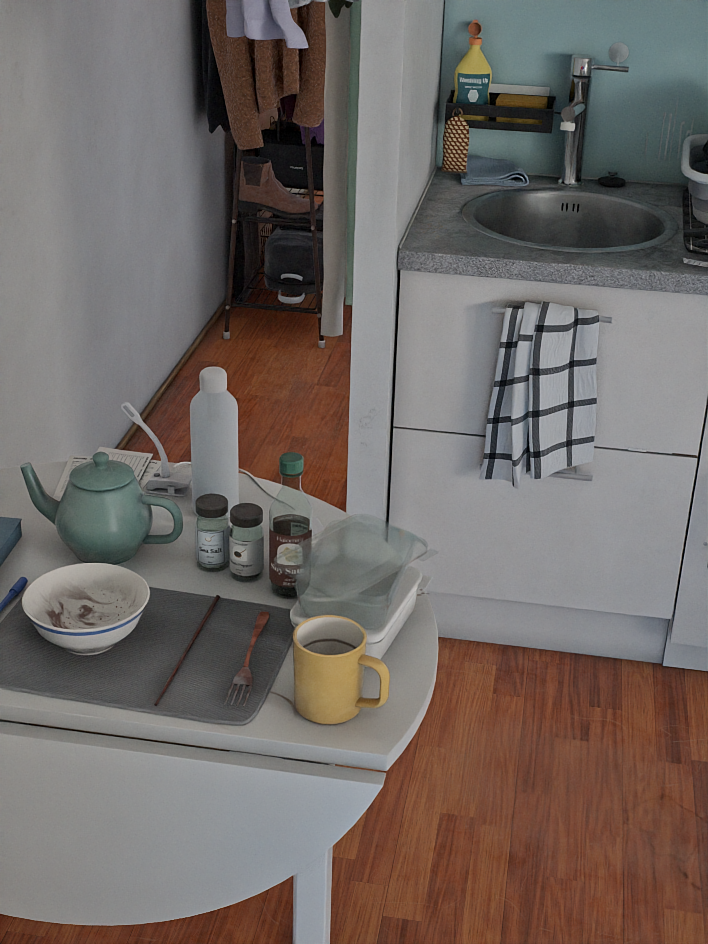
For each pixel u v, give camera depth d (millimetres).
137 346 3863
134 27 3560
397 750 1513
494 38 2934
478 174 2973
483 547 2828
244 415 4002
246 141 4051
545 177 3032
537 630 2967
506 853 2426
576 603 2851
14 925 2247
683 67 2895
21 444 3085
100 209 3444
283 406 4065
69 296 3290
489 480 2756
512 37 2926
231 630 1691
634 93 2936
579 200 2933
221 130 4529
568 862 2411
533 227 2955
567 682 2882
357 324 2599
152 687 1583
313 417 4003
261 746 1514
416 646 1676
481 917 2290
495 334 2614
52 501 1848
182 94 4047
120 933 2238
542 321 2520
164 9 3795
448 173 3039
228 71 3999
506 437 2665
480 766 2633
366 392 2660
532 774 2617
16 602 1737
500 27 2921
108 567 1699
